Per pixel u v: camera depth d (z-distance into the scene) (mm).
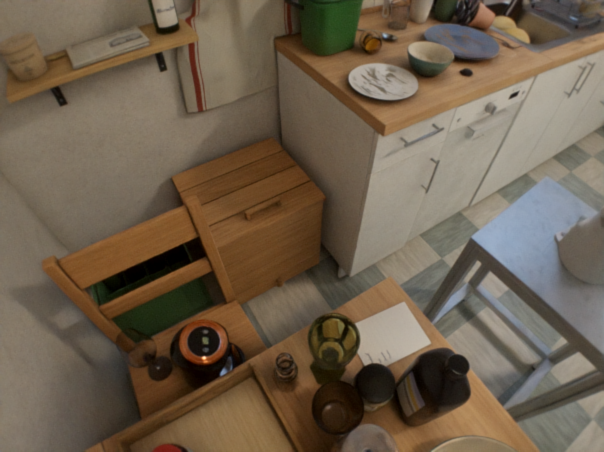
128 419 1098
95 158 1157
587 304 751
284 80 1261
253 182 1328
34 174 1066
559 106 1532
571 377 1355
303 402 647
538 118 1484
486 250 843
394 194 1218
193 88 1145
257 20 1119
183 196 1283
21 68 751
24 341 722
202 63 1091
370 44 1099
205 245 885
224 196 1283
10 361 633
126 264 798
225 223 1208
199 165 1384
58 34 847
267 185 1318
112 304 849
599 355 689
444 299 1084
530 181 2053
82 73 809
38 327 817
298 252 1477
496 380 1360
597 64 1450
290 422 625
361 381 583
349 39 1100
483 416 628
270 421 621
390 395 569
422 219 1553
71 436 714
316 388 663
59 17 821
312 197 1282
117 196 1312
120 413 1060
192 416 623
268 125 1486
